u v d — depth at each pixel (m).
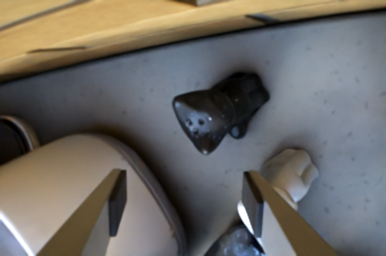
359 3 0.274
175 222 0.374
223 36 0.356
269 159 0.372
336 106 0.344
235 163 0.383
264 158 0.374
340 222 0.369
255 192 0.143
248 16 0.292
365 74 0.330
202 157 0.390
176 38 0.348
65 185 0.298
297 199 0.319
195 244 0.417
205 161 0.391
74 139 0.354
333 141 0.352
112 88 0.398
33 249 0.252
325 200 0.367
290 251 0.102
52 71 0.415
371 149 0.344
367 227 0.362
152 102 0.390
